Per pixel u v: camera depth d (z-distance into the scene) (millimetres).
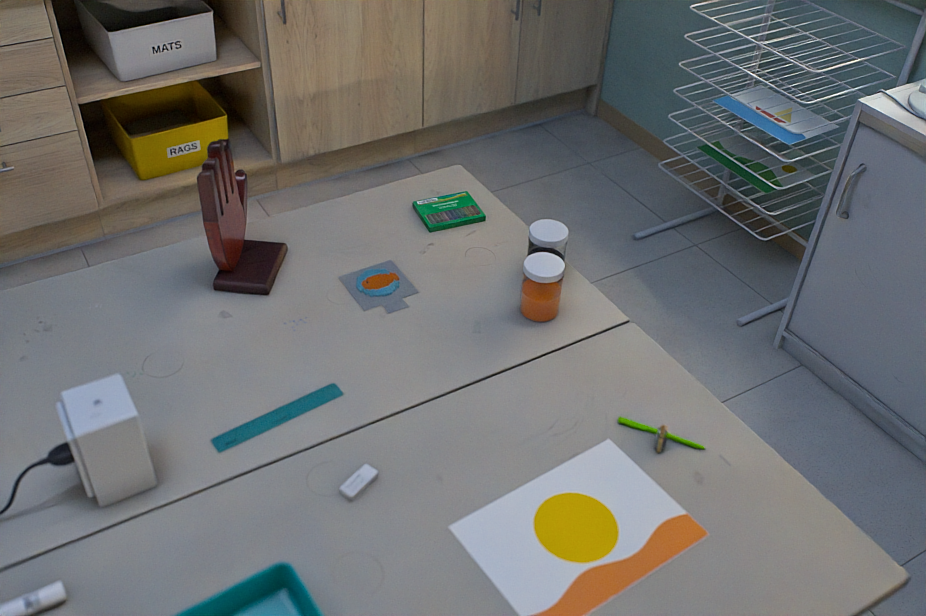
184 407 1405
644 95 3453
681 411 1436
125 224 2979
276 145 3051
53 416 1381
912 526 2195
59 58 2528
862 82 2610
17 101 2517
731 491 1316
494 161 3437
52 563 1185
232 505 1266
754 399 2509
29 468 1203
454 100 3307
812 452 2366
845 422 2453
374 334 1550
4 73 2458
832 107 2726
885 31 2497
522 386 1466
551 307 1571
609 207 3222
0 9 2363
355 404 1423
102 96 2664
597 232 3101
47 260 2874
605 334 1571
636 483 1319
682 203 3259
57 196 2735
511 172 3380
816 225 2393
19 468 1302
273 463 1334
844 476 2308
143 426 1372
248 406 1411
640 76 3439
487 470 1330
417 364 1497
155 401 1413
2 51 2423
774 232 3080
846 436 2414
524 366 1503
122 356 1487
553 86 3518
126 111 3141
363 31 2951
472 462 1341
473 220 1811
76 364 1469
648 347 1549
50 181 2697
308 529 1239
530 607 1158
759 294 2871
